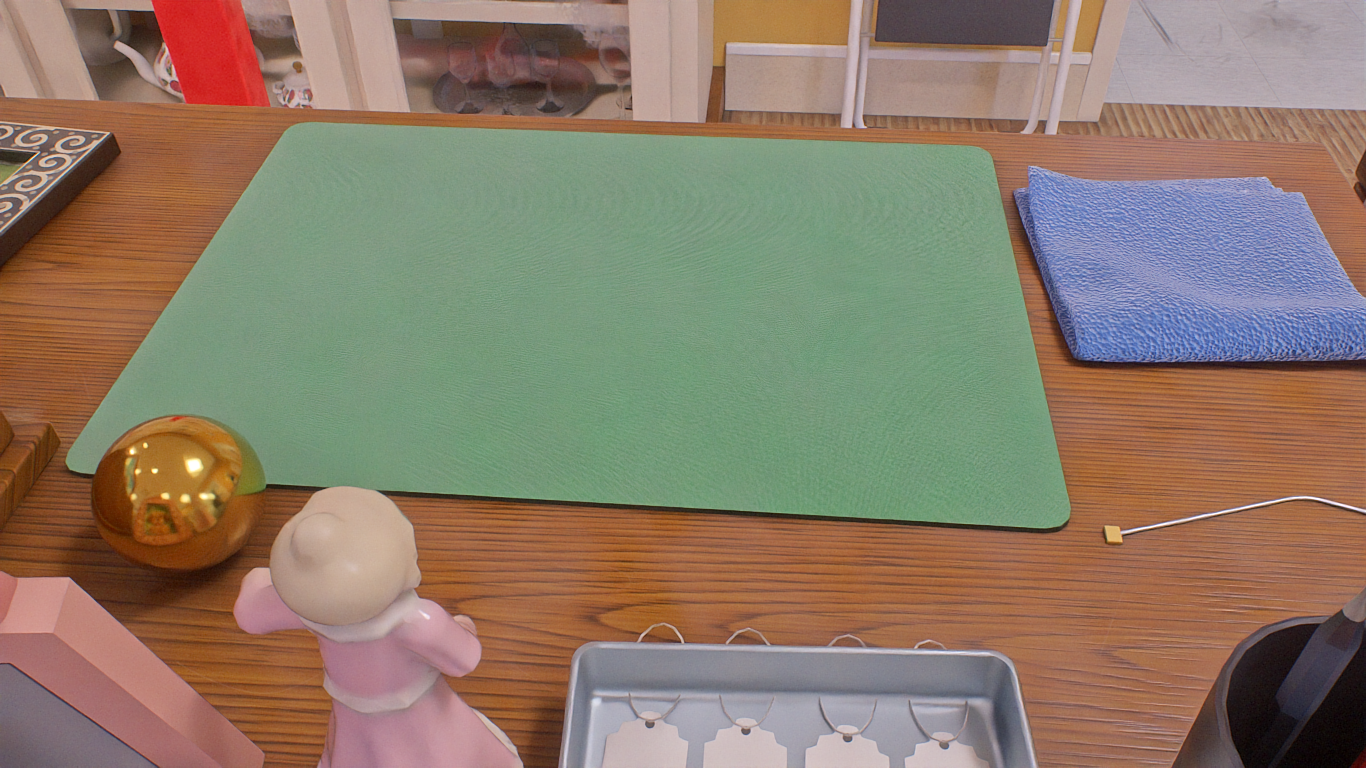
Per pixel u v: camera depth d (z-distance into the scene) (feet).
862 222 2.030
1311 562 1.468
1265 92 8.030
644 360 1.757
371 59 6.262
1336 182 2.131
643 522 1.526
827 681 1.295
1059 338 1.803
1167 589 1.438
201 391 1.712
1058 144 2.242
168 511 1.338
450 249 1.979
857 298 1.867
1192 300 1.763
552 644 1.383
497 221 2.042
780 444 1.619
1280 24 8.825
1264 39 8.639
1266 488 1.563
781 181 2.133
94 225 2.058
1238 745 1.137
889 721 1.291
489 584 1.451
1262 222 1.961
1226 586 1.440
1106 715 1.306
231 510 1.382
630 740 1.271
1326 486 1.565
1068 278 1.870
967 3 6.897
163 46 6.783
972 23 6.943
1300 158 2.194
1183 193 2.026
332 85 6.392
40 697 0.970
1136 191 2.029
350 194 2.111
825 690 1.307
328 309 1.857
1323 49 8.506
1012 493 1.547
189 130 2.308
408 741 1.087
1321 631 0.888
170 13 3.616
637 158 2.198
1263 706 1.092
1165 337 1.734
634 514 1.537
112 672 0.934
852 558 1.478
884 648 1.259
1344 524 1.515
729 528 1.517
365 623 0.971
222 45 3.700
